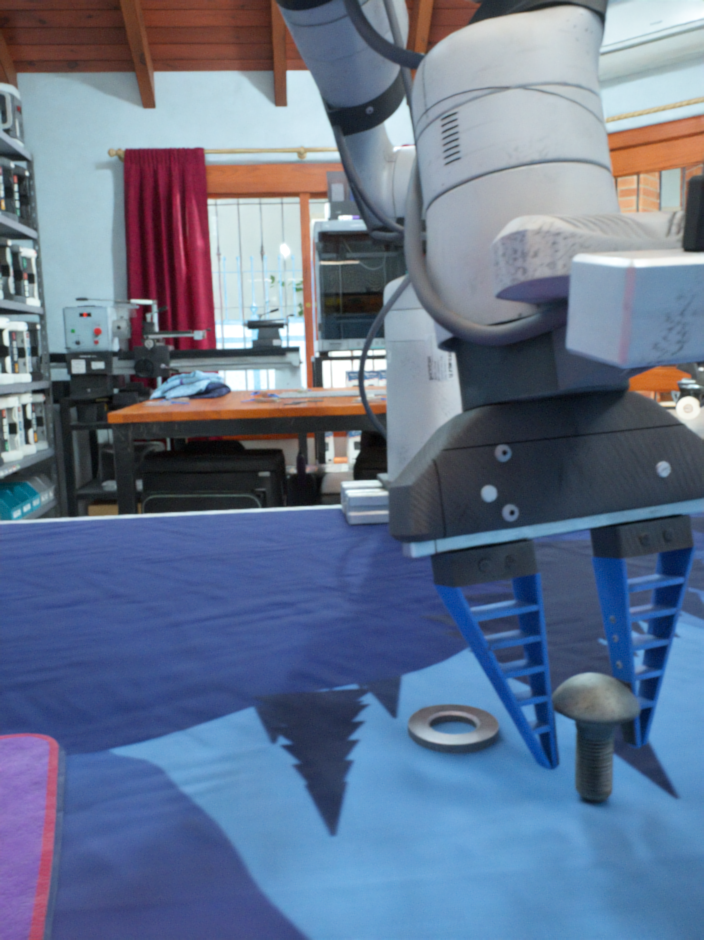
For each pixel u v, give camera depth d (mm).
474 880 263
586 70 290
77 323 4062
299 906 253
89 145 4522
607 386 286
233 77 4526
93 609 563
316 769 337
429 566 648
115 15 4178
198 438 4740
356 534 771
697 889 256
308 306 4720
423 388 799
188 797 318
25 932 238
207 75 4515
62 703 409
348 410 1905
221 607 559
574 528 307
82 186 4549
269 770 337
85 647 489
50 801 308
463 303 290
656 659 317
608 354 197
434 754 346
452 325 286
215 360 4182
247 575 638
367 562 666
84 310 4056
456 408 804
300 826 296
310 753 350
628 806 303
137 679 437
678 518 314
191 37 4317
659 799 307
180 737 369
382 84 673
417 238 315
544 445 294
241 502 1989
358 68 648
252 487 2027
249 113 4558
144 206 4477
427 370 795
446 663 446
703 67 3966
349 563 665
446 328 288
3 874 265
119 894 262
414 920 246
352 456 4119
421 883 263
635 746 312
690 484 311
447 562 290
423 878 265
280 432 1907
